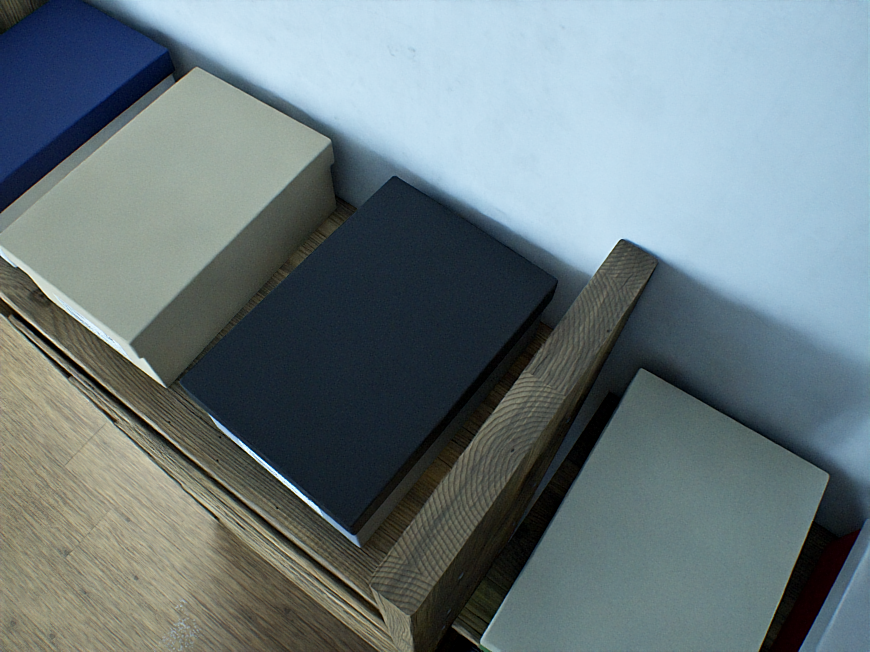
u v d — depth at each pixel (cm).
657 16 45.1
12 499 257.8
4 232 73.1
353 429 63.2
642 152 54.7
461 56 59.1
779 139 46.1
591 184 61.0
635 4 45.4
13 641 234.3
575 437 101.5
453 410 65.2
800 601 72.0
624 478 67.4
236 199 75.1
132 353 69.7
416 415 63.9
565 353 58.0
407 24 60.2
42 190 82.4
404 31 61.1
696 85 47.2
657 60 47.6
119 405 111.6
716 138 49.3
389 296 69.7
